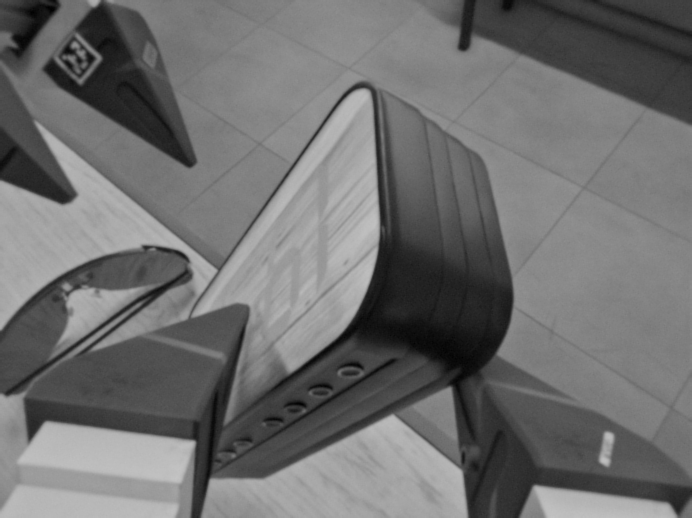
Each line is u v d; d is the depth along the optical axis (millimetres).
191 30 2095
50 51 184
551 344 1294
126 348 99
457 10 2004
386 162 102
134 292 402
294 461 168
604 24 1870
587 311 1329
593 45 1834
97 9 178
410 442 327
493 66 1826
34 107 535
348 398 118
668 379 1224
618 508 83
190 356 100
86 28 180
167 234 428
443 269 96
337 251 106
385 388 115
